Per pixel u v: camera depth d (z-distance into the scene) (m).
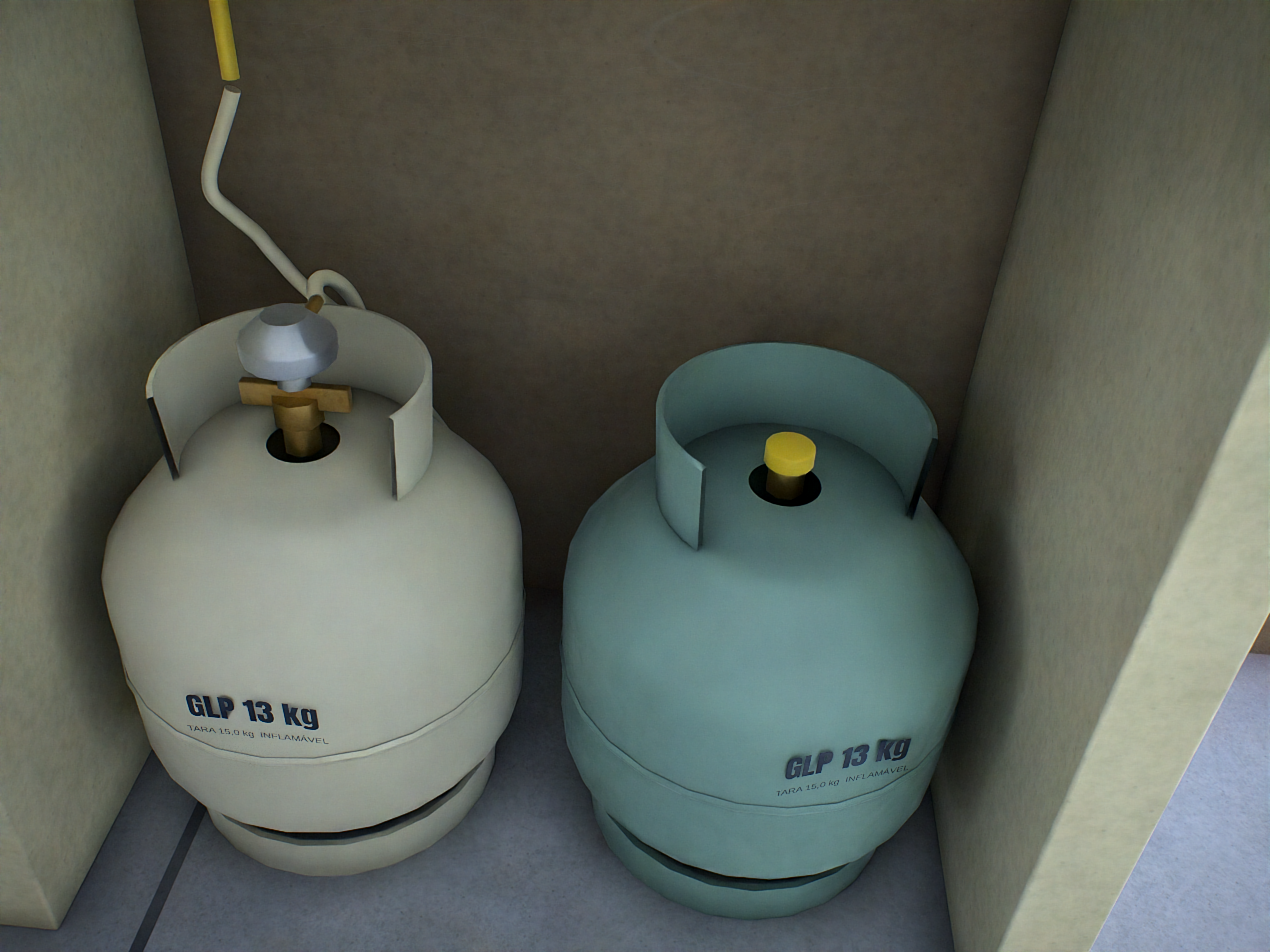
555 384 1.227
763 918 1.070
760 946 1.050
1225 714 1.298
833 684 0.867
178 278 1.154
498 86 1.038
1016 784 0.915
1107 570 0.765
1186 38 0.713
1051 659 0.859
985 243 1.090
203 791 0.993
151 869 1.084
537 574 1.395
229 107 1.004
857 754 0.892
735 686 0.868
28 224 0.887
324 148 1.088
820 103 1.023
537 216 1.112
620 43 1.006
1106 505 0.777
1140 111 0.778
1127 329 0.767
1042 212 0.980
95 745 1.067
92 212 0.980
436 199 1.110
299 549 0.884
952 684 0.924
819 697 0.865
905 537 0.917
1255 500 0.639
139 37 1.034
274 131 1.082
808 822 0.934
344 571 0.892
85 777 1.053
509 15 1.000
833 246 1.105
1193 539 0.658
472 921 1.057
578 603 0.955
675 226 1.106
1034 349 0.968
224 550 0.885
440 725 0.977
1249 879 1.129
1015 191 1.057
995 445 1.062
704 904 1.063
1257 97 0.614
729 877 1.105
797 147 1.049
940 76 1.000
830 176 1.063
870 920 1.076
